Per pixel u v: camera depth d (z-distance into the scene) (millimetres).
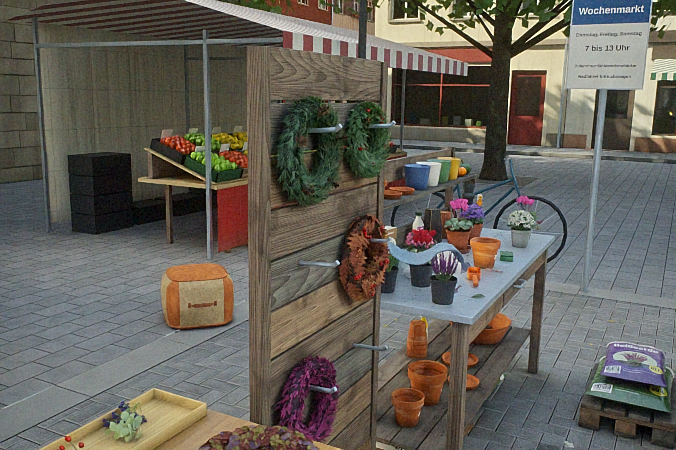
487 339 3734
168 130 6962
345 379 2310
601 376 3431
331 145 1929
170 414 1761
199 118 9928
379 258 2332
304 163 1798
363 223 2196
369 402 2527
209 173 6456
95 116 8183
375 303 2462
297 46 5824
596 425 3336
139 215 8247
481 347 3729
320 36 6257
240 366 4047
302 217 1923
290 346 1941
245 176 6934
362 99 2194
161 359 4123
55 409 3458
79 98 7941
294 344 1961
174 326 4628
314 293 2039
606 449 3168
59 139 7750
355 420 2426
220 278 4679
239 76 10696
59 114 7713
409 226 3552
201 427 1708
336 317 2194
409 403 2760
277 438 1542
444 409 2980
